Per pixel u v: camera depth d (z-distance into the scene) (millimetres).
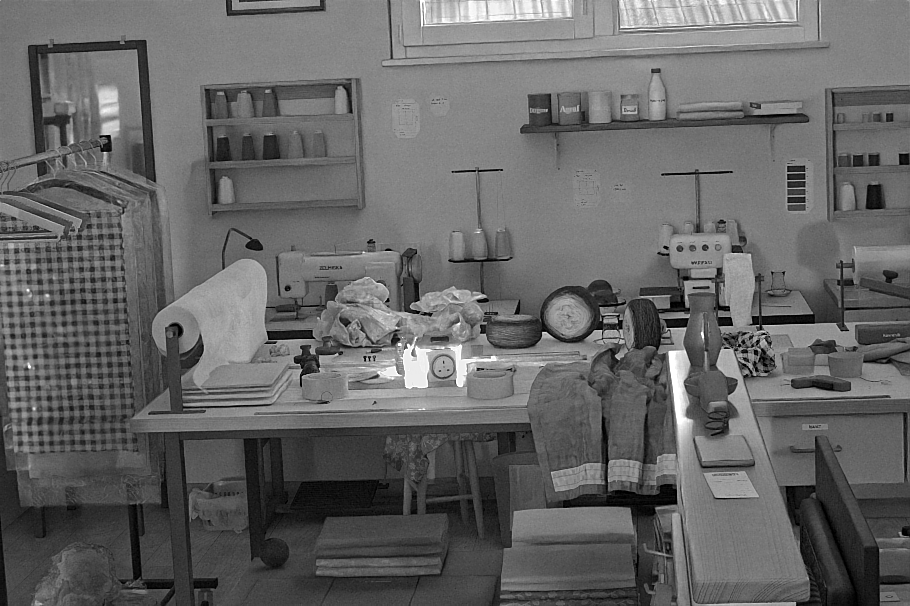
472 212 7174
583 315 5351
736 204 7081
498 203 7160
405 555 5416
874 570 2715
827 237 7070
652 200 7107
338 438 7355
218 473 7420
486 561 5518
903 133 6987
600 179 7112
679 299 6853
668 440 4419
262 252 7270
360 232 7224
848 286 6842
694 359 3348
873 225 7048
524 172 7134
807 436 4482
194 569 6490
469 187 7161
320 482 7190
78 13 7192
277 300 7293
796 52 6977
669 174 7025
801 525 3312
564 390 4629
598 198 7123
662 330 5189
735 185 7071
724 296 5469
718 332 3346
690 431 2843
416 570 5390
